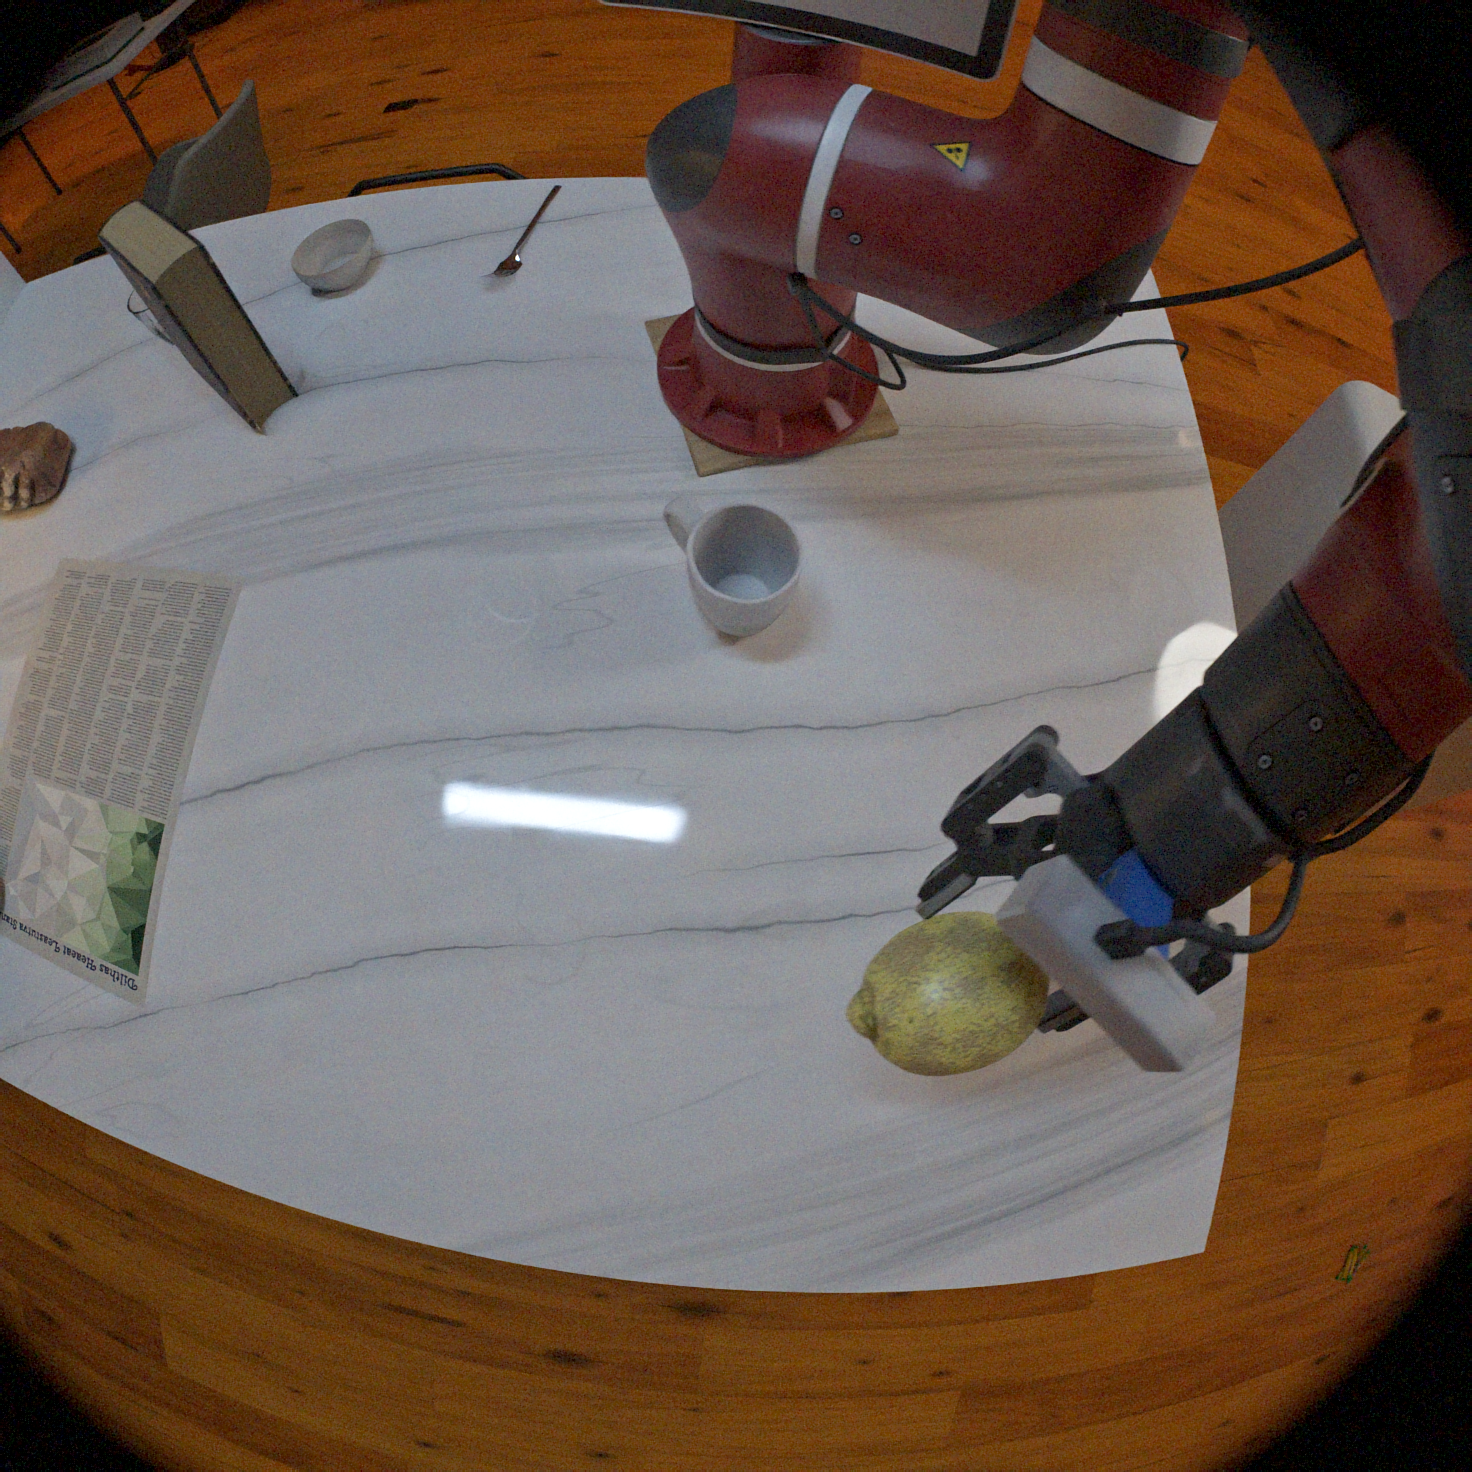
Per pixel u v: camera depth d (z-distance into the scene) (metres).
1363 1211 1.227
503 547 0.715
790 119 0.356
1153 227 0.324
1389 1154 1.261
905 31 0.331
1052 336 0.382
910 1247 0.562
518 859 0.647
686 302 0.786
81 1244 1.252
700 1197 0.578
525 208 0.834
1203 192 2.032
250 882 0.642
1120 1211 0.559
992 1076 0.598
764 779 0.661
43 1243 1.240
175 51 2.512
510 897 0.640
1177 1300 1.224
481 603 0.702
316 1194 0.573
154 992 0.615
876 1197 0.575
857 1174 0.580
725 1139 0.590
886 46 0.347
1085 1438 1.136
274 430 0.759
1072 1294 1.252
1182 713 0.275
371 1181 0.578
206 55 2.474
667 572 0.707
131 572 0.722
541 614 0.699
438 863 0.647
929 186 0.353
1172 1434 1.109
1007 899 0.265
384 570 0.712
